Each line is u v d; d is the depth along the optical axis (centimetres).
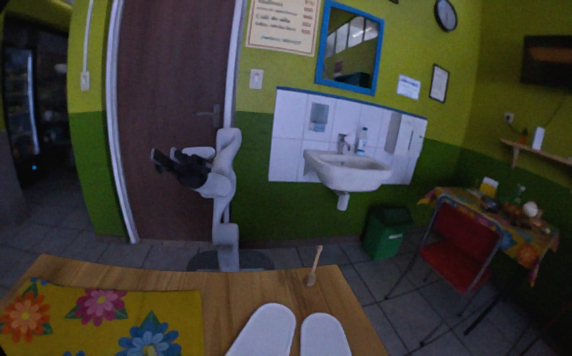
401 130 129.3
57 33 202.5
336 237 169.2
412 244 178.1
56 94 170.7
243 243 149.8
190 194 135.0
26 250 79.9
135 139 111.3
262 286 38.6
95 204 110.5
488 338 73.5
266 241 153.8
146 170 120.7
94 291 26.1
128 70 93.9
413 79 129.8
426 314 101.1
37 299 17.4
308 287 39.7
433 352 75.1
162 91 105.3
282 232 154.8
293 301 35.9
